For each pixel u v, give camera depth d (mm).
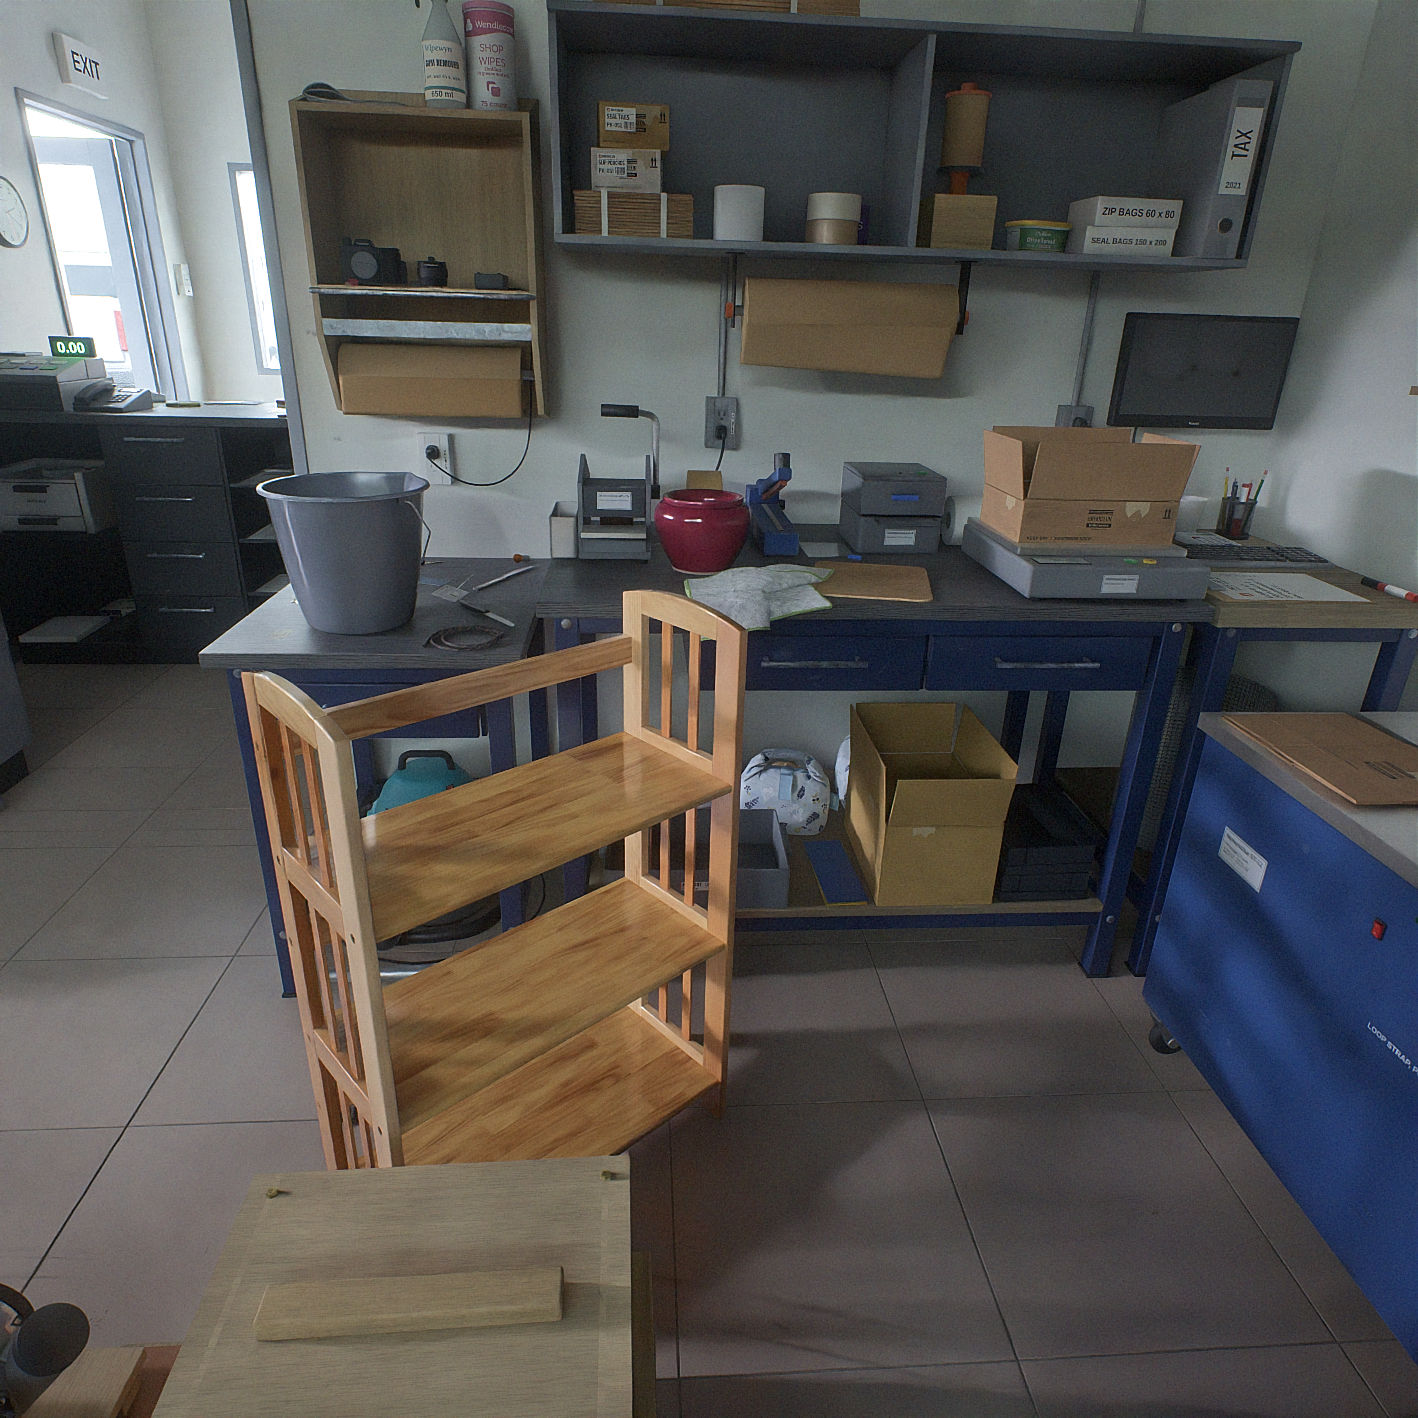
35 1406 1117
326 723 1021
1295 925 1492
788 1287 1456
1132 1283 1479
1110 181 2161
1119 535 1886
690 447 2363
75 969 2098
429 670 1780
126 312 5058
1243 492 2375
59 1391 1133
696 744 1542
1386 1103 1310
